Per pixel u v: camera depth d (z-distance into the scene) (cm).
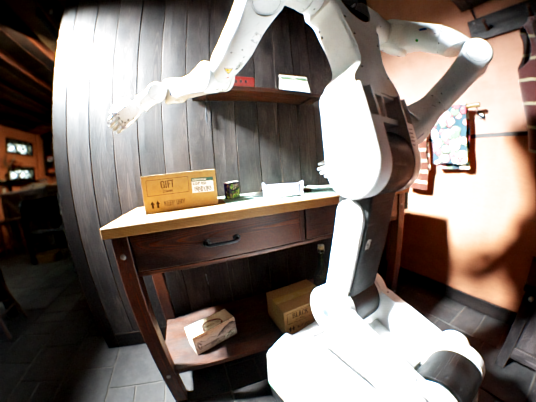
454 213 108.4
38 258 190.4
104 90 74.5
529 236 67.1
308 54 114.8
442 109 46.4
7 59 102.9
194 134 96.2
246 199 83.8
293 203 70.8
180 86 59.9
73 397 51.7
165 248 57.9
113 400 57.2
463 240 103.7
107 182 81.9
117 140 81.2
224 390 71.7
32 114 241.9
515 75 60.1
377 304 55.3
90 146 76.1
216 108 98.6
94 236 81.5
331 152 45.4
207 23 88.3
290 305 85.8
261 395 69.5
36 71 169.6
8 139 232.5
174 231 58.6
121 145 82.4
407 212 142.9
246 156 108.5
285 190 79.1
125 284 53.2
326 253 138.9
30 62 147.6
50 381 54.6
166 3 77.0
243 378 78.5
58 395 49.5
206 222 59.8
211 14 88.0
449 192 110.2
